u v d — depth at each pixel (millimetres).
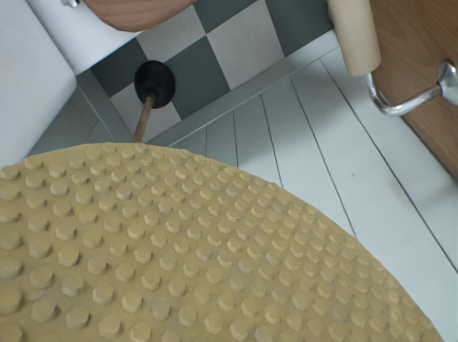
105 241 56
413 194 531
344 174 634
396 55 557
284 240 75
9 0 564
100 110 1068
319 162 692
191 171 82
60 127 869
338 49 970
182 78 1128
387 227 516
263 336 53
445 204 493
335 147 698
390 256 483
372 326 65
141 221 62
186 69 1114
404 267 463
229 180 86
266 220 78
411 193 534
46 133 814
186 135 1094
